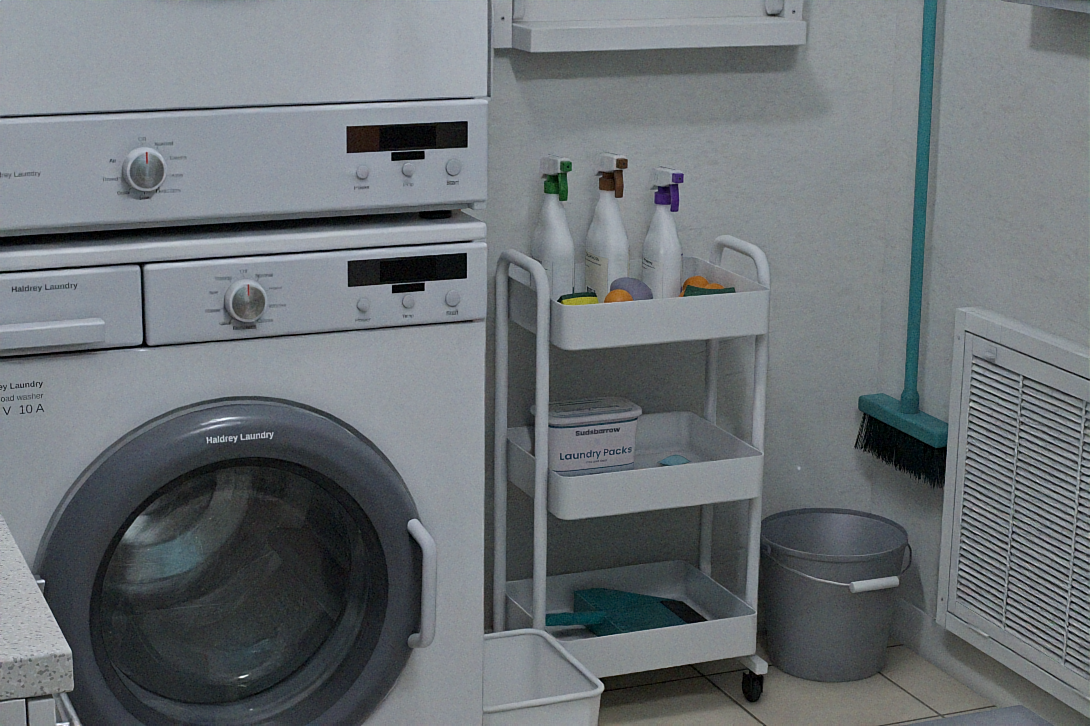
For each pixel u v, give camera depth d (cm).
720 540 393.7
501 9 347.7
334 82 259.2
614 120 365.2
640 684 375.9
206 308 259.1
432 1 261.6
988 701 370.3
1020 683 361.3
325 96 259.2
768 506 396.0
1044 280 346.9
